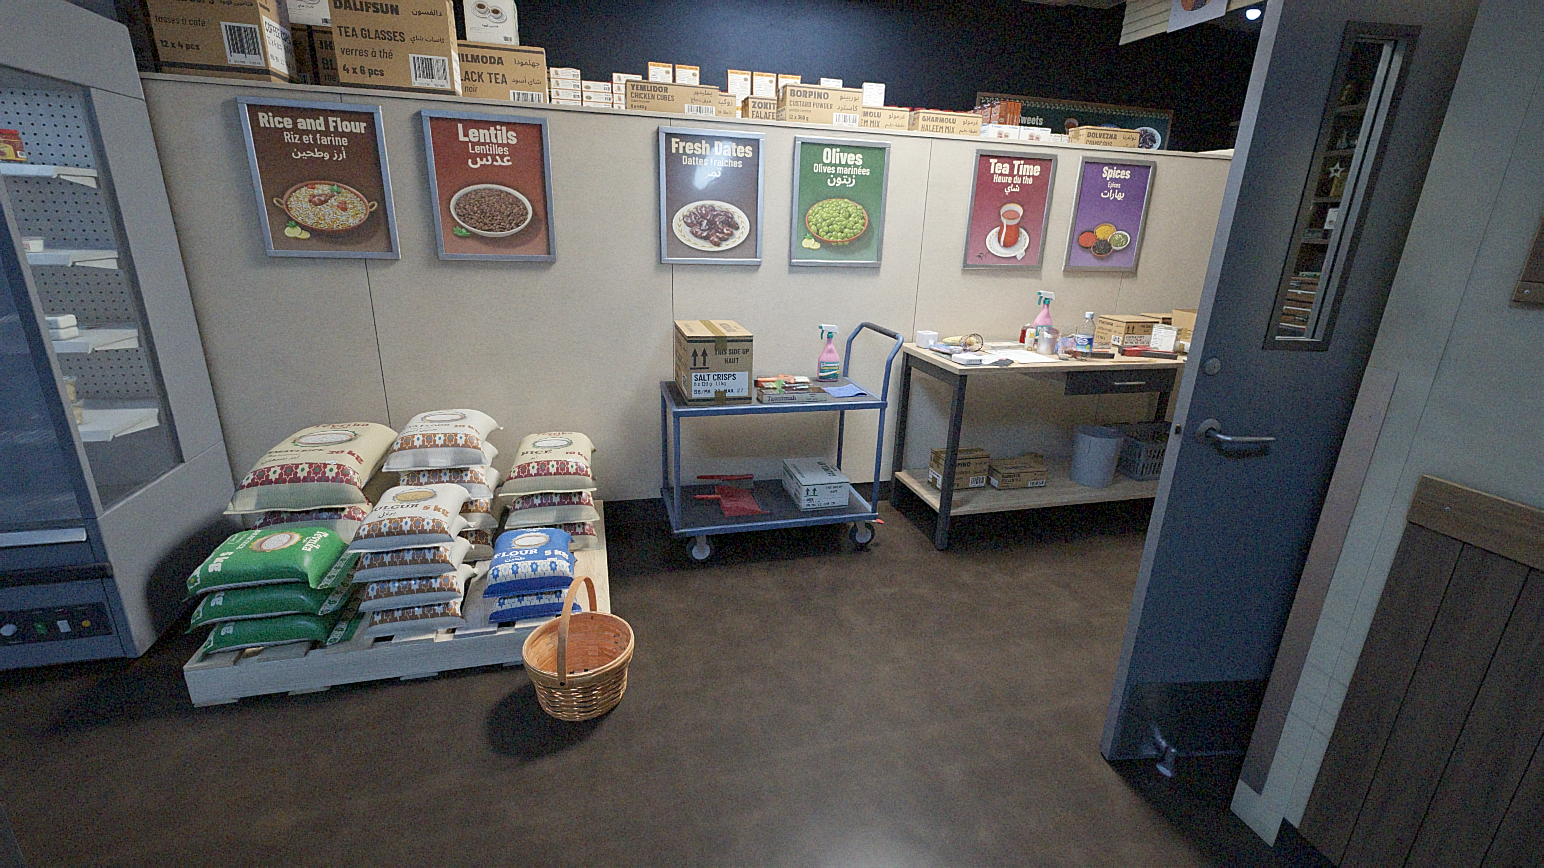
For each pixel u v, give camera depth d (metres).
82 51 2.035
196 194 2.452
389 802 1.703
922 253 3.279
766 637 2.429
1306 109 1.400
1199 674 1.844
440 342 2.822
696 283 3.032
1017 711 2.102
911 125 3.562
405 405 2.861
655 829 1.654
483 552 2.609
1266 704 1.659
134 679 2.104
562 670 1.862
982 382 3.597
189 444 2.467
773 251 3.081
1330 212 6.440
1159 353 3.188
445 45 2.634
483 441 2.634
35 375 1.884
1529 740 1.184
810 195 3.042
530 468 2.579
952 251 3.319
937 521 3.430
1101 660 2.367
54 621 2.050
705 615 2.549
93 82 2.075
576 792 1.751
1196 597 1.762
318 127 2.483
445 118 2.580
